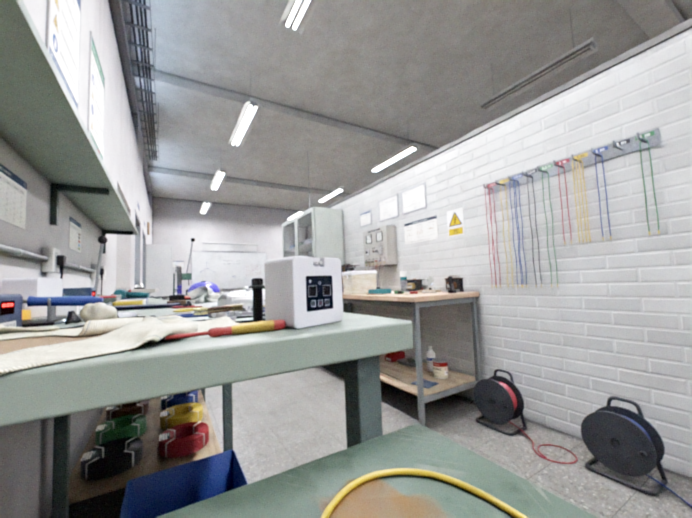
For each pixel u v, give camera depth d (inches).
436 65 157.07
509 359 82.10
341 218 159.40
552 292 73.00
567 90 70.41
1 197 31.46
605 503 48.71
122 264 142.89
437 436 13.01
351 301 105.02
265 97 178.36
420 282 107.10
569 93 70.05
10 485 33.44
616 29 138.05
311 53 145.66
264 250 422.34
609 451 55.29
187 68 152.41
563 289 70.98
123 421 65.77
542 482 54.30
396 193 122.83
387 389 104.19
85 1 63.54
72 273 55.56
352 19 127.67
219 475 46.37
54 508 42.03
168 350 11.22
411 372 96.82
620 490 51.47
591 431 57.65
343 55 147.72
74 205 56.65
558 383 71.78
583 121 67.68
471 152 92.62
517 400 74.03
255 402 96.98
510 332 81.89
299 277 15.66
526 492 9.43
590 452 57.78
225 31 131.22
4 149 32.16
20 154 35.68
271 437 74.23
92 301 23.50
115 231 82.09
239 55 145.17
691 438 53.46
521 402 73.20
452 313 98.56
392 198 124.62
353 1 119.49
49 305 21.84
